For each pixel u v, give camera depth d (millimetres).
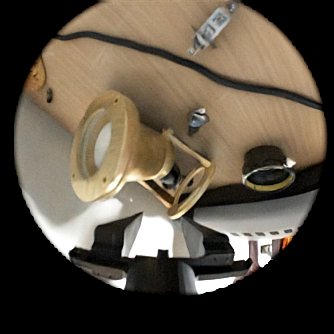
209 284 349
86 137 143
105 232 115
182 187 202
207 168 159
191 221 162
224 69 114
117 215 261
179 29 101
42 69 153
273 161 134
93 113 129
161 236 311
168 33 105
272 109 126
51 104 207
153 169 140
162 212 340
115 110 102
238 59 105
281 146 152
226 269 110
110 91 116
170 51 115
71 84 167
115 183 90
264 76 108
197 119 140
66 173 224
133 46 113
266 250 734
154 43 113
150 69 131
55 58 144
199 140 180
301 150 147
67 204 207
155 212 326
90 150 144
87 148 142
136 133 95
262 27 84
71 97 184
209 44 101
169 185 215
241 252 550
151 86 143
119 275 98
